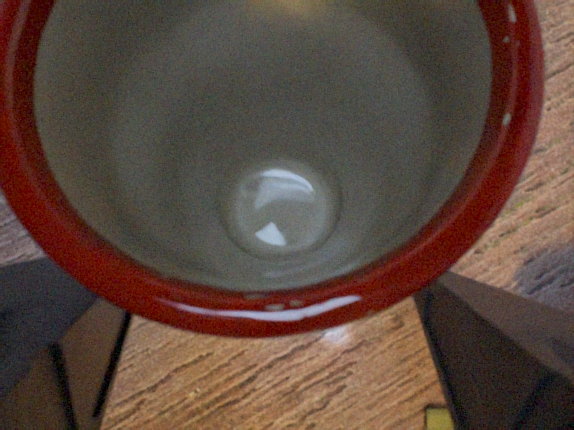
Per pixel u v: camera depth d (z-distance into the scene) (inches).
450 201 2.28
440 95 3.23
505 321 2.86
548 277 6.61
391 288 2.07
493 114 2.37
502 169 2.17
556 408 2.22
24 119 2.41
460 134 2.78
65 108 2.86
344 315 2.06
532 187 6.90
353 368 6.39
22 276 2.69
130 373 6.42
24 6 2.50
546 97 7.20
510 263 6.66
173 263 3.04
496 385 2.68
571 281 6.59
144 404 6.33
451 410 3.19
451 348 3.34
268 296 2.12
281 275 3.66
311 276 3.42
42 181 2.29
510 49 2.35
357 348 6.44
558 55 7.36
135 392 6.36
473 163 2.34
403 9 3.29
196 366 6.42
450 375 3.31
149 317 2.08
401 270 2.09
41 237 2.15
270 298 2.10
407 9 3.25
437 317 3.62
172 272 2.42
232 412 6.29
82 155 2.95
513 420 2.49
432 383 6.33
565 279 6.60
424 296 3.83
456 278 3.77
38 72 2.61
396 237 2.71
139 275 2.12
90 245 2.16
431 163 3.27
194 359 6.44
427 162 3.39
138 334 6.53
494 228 6.77
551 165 6.97
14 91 2.40
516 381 2.50
